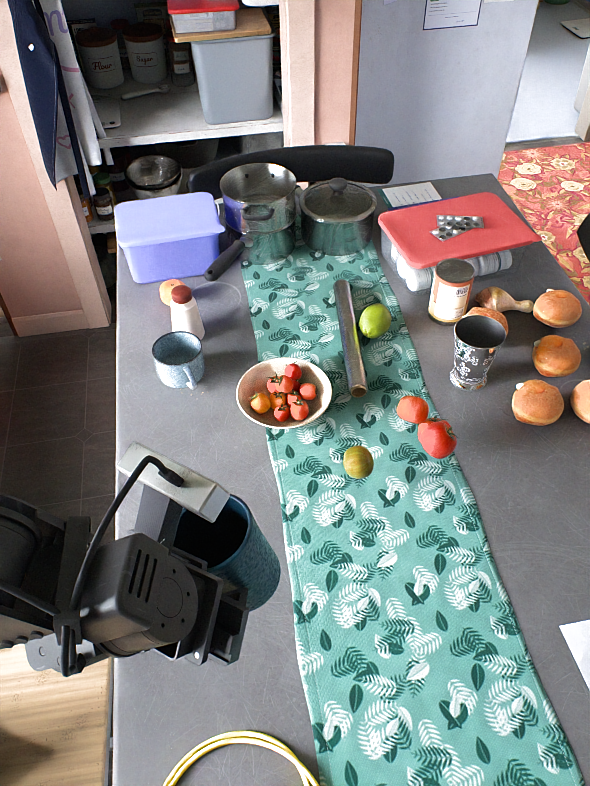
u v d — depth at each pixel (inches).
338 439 43.88
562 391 46.56
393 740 31.63
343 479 41.72
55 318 102.62
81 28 99.59
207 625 20.35
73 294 100.55
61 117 80.34
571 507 40.19
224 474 42.13
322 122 87.83
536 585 36.84
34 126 80.87
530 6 94.66
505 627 35.24
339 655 34.34
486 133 107.88
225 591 22.86
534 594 36.49
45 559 17.66
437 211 55.65
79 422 92.06
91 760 34.34
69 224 91.16
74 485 84.98
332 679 33.54
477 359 43.94
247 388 45.45
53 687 36.80
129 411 45.80
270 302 53.41
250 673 33.82
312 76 82.49
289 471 42.18
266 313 52.51
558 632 35.06
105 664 37.59
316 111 86.60
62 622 15.52
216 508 19.14
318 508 40.31
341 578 37.21
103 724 35.48
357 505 40.42
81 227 92.59
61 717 35.75
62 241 92.86
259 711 32.60
